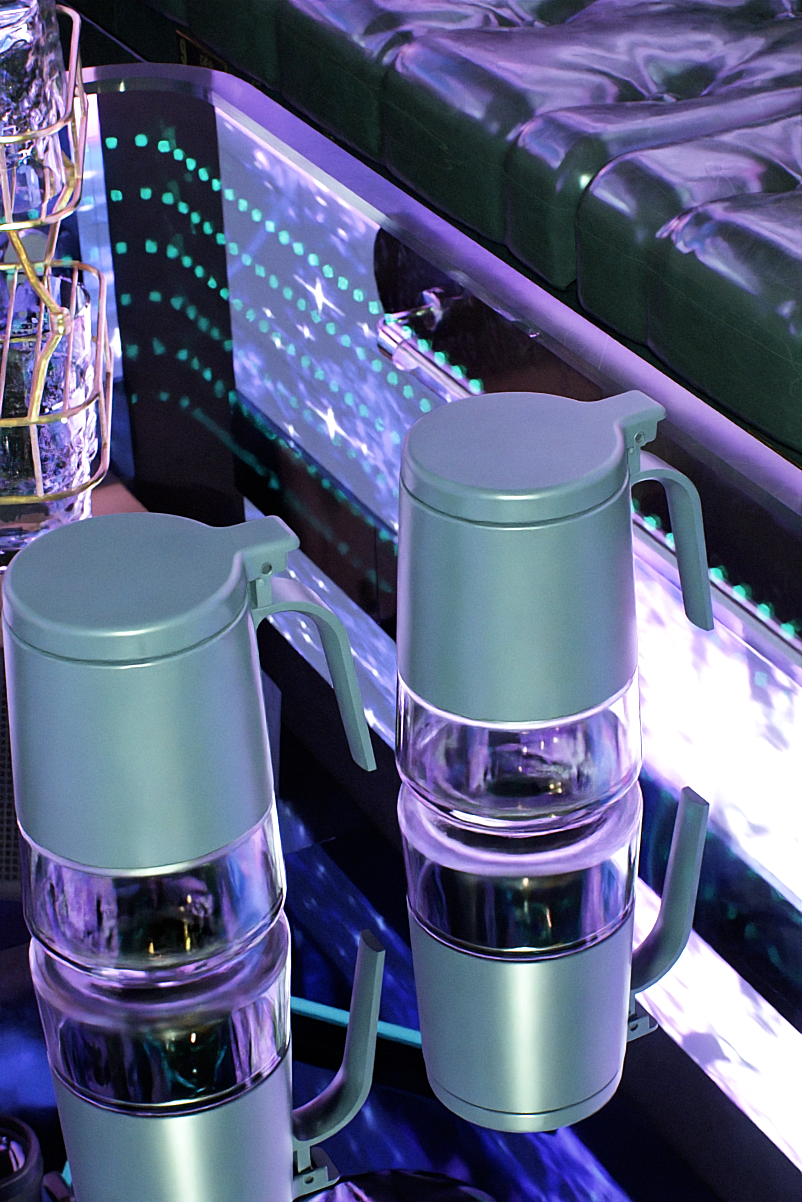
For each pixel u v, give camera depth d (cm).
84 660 82.6
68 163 146.3
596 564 90.3
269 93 247.2
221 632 83.8
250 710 86.1
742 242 179.4
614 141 194.9
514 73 205.8
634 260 187.6
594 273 192.5
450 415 92.8
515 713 91.8
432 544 90.2
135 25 271.9
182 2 247.8
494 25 220.0
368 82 217.1
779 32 212.4
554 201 195.4
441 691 92.5
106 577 84.6
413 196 226.7
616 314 191.6
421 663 92.8
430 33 215.2
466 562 89.6
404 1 220.7
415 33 216.3
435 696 92.8
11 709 86.0
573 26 215.0
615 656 92.6
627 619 92.8
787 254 176.8
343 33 220.3
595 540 89.8
